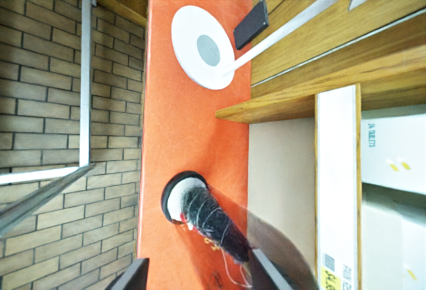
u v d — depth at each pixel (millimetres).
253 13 284
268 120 305
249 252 67
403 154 95
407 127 93
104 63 834
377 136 105
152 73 211
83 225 766
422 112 152
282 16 319
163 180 221
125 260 897
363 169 111
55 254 696
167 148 226
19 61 628
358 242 101
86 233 773
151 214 208
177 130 238
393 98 138
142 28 979
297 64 283
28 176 564
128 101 917
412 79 97
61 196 711
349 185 107
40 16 670
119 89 884
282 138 296
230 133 332
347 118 109
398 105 161
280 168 297
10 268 607
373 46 192
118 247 873
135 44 948
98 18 817
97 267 804
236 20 352
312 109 193
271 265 54
